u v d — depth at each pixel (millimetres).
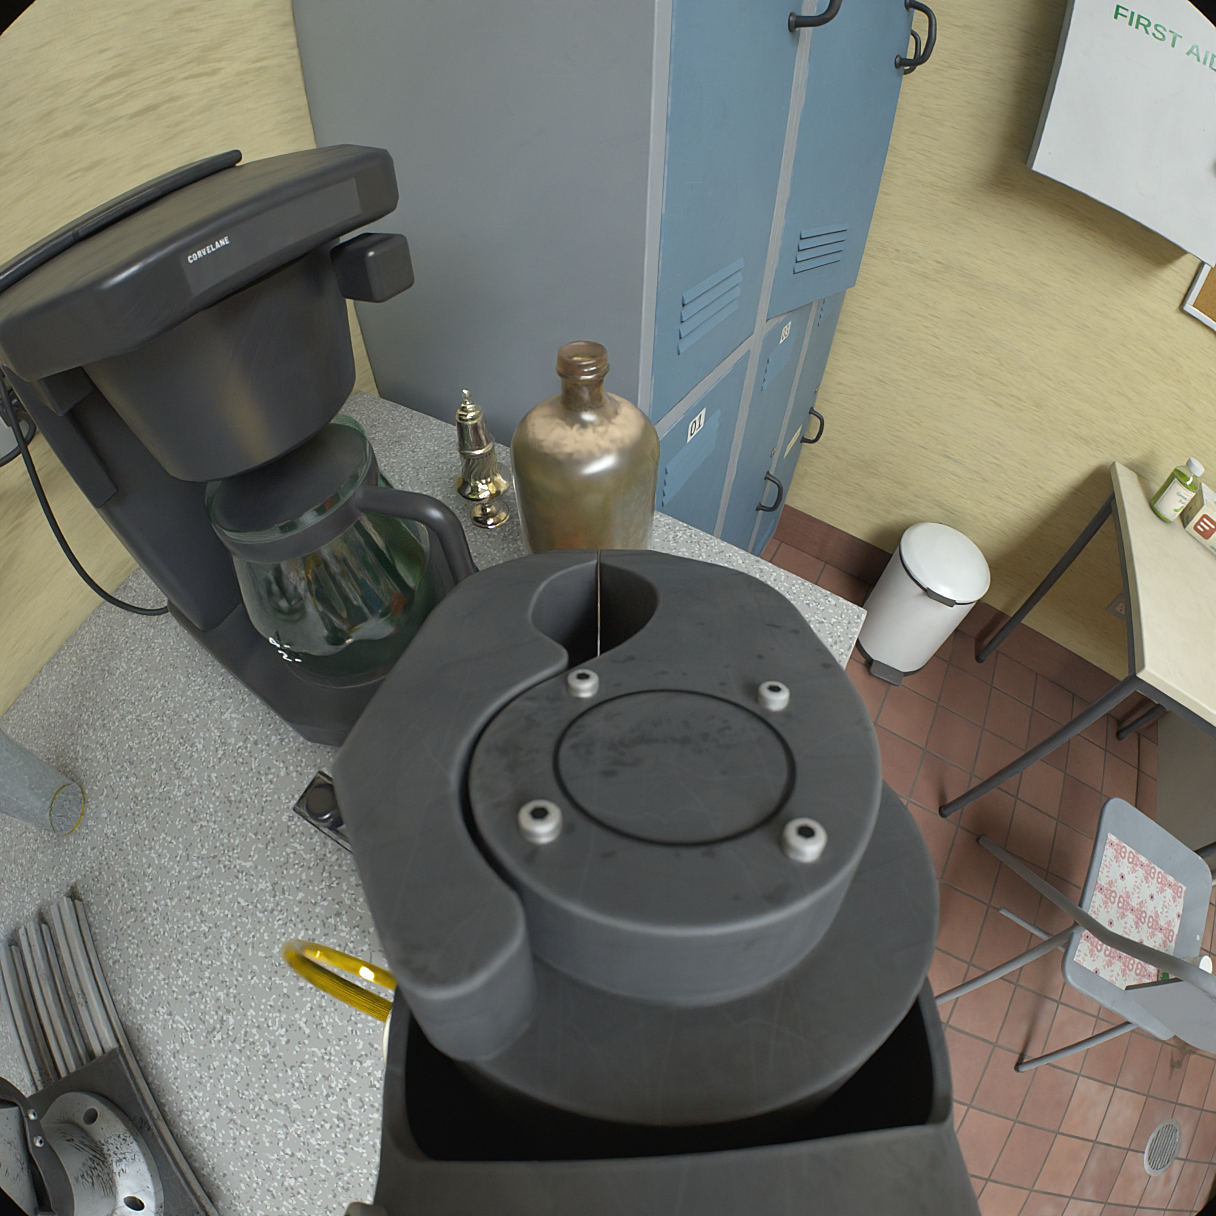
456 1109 60
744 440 812
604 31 225
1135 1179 513
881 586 1333
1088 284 718
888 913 50
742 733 60
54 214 225
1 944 210
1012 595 1317
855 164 538
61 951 237
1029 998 895
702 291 436
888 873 55
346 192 146
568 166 313
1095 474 959
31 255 137
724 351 561
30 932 223
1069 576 1163
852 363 1169
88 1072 175
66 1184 94
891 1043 54
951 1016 902
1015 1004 893
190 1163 173
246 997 249
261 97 311
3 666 336
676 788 52
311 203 138
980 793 1042
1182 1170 466
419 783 51
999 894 1058
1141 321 688
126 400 155
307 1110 213
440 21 251
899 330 1044
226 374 163
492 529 472
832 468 1413
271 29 268
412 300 492
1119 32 299
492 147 325
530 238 375
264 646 348
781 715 63
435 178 368
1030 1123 707
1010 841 1134
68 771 320
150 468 258
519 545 462
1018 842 1130
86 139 209
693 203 354
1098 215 615
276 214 130
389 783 51
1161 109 346
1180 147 367
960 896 1067
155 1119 181
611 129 279
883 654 1388
